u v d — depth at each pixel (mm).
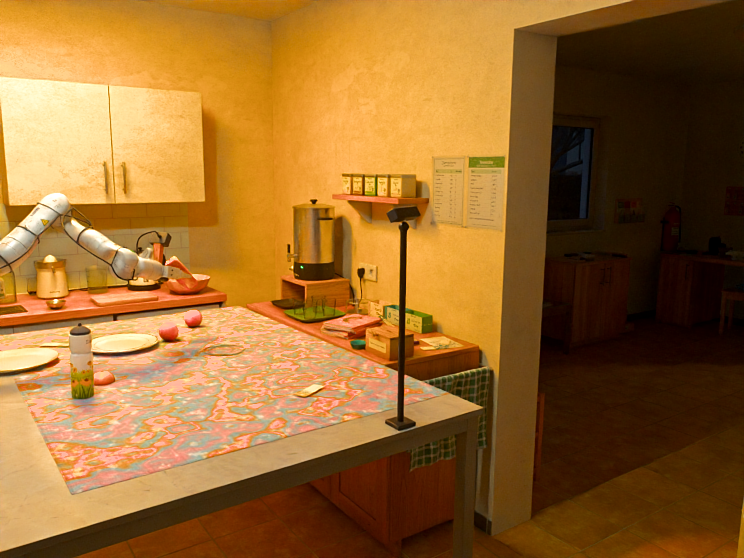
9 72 3322
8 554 1129
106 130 3325
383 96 3158
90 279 3690
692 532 2829
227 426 1674
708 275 6586
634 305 6881
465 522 1866
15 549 1135
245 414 1757
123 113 3360
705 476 3353
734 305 6723
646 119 6521
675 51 4991
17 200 3140
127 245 3780
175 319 2865
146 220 3822
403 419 1691
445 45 2753
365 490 2682
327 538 2759
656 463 3499
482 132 2614
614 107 6198
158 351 2359
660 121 6664
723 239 6758
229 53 3968
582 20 2284
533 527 2858
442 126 2815
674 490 3203
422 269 3022
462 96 2693
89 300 3331
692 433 3908
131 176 3429
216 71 3938
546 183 2658
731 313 6478
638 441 3785
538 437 3241
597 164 6366
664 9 2121
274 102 4153
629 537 2786
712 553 2673
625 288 6013
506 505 2813
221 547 2686
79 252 3636
